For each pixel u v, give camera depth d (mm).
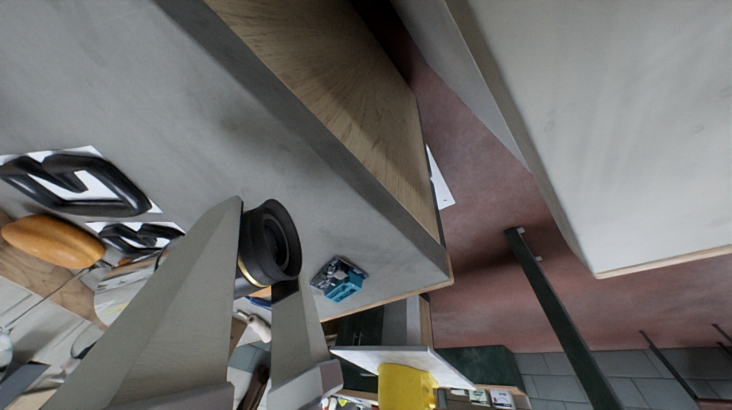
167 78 107
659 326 1619
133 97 119
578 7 64
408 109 482
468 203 1166
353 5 645
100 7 90
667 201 100
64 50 107
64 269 455
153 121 128
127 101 122
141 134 138
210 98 110
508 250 1364
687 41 65
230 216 70
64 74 117
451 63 186
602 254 131
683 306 1405
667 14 62
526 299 1725
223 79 102
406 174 234
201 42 95
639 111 79
